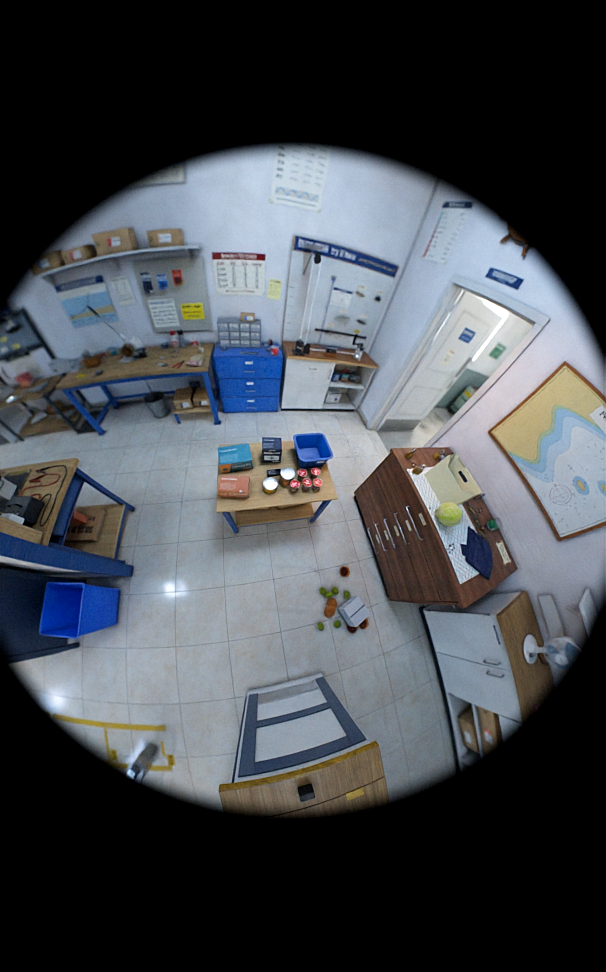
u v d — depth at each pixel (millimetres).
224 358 1911
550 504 791
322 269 1553
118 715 793
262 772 413
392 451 1394
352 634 1410
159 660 1094
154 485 1859
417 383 2131
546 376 728
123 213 766
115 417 2283
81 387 1496
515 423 977
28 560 556
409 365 1921
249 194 914
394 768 789
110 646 1052
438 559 1039
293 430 2601
